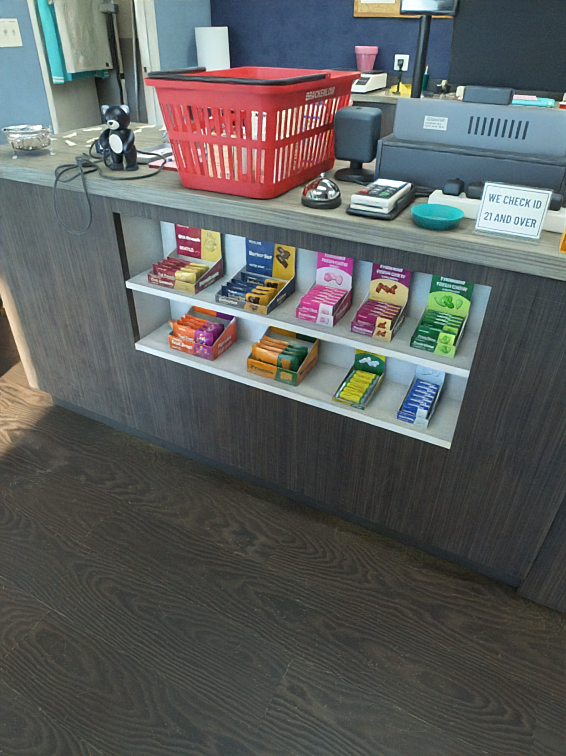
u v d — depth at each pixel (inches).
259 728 42.86
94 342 63.15
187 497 63.85
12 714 43.29
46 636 49.01
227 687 45.54
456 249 36.71
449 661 47.66
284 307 50.88
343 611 51.70
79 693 44.85
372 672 46.78
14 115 100.53
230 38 143.40
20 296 65.55
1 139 99.56
